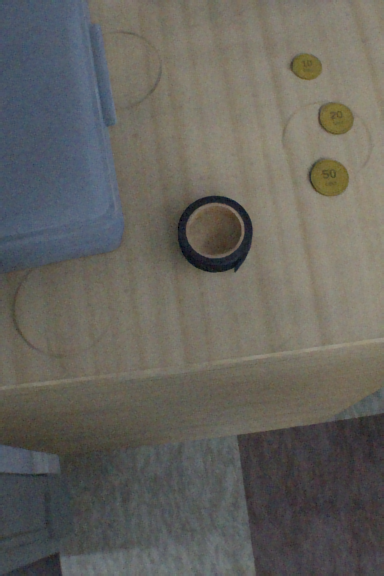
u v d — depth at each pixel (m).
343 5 0.525
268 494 1.217
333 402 0.874
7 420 0.638
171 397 0.607
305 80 0.510
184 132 0.502
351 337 0.468
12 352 0.468
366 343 0.469
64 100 0.429
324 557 1.190
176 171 0.495
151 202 0.490
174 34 0.520
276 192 0.491
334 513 1.208
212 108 0.506
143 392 0.555
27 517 0.978
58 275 0.479
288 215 0.487
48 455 1.159
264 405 0.785
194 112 0.505
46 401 0.542
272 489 1.219
